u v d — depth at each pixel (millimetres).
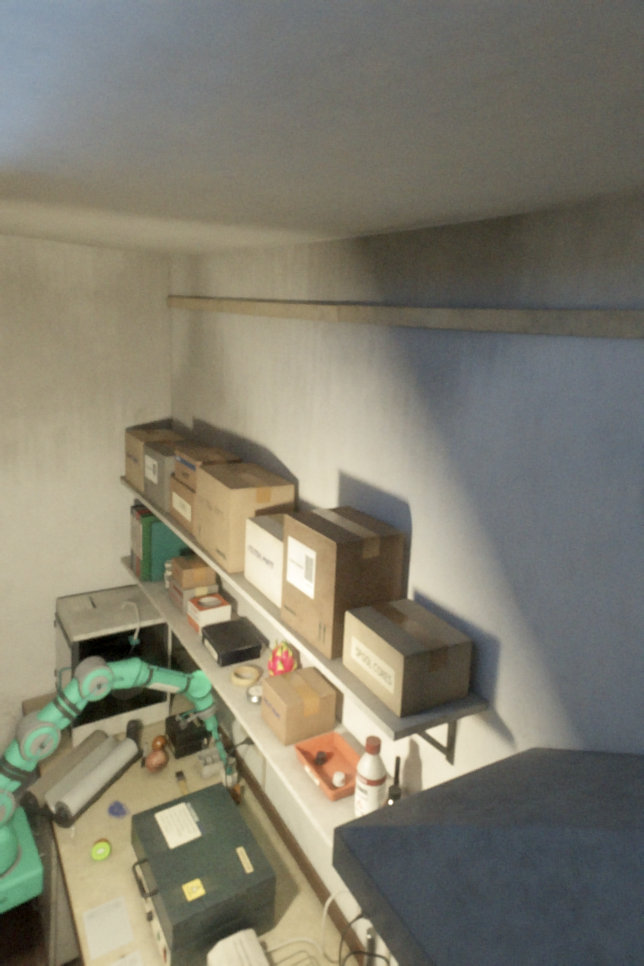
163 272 2974
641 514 1090
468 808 1015
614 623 1146
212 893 1902
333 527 1578
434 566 1534
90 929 1993
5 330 2711
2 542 2859
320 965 1915
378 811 1106
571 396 1186
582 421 1170
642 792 938
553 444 1224
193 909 1856
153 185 1230
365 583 1541
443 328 1435
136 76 656
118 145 945
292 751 1809
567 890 828
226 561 2003
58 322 2799
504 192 1094
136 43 576
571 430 1190
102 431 2971
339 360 1829
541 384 1239
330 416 1889
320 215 1429
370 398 1712
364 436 1746
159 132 852
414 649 1335
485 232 1339
